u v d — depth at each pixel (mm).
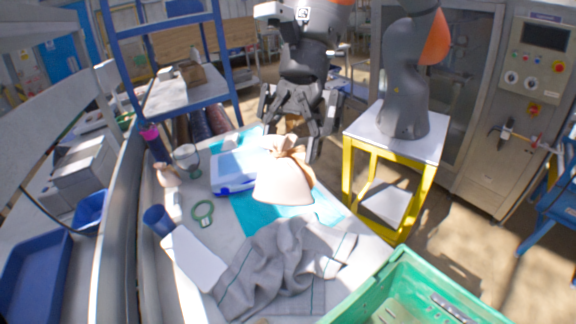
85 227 290
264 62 5429
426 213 1236
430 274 244
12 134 137
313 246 427
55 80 2788
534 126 747
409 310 267
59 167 366
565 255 659
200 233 448
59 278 181
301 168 290
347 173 892
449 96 1660
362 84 2338
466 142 1079
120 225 345
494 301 624
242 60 5816
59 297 154
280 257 401
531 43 641
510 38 714
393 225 941
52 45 2561
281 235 410
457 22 1094
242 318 269
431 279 236
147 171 589
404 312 270
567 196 580
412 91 683
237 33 2808
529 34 637
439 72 1675
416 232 1118
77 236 304
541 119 712
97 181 412
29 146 168
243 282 342
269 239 420
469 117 1549
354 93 2177
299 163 288
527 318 479
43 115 220
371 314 272
